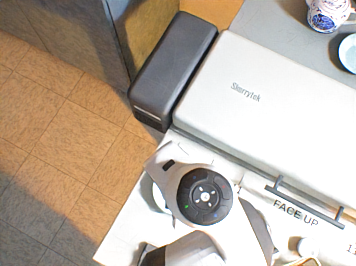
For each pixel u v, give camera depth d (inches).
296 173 35.40
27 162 76.51
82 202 74.31
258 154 35.92
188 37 39.40
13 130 78.31
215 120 36.80
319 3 40.46
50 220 73.46
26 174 75.87
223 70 38.17
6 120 78.89
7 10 70.30
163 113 37.66
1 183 75.44
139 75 38.44
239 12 43.82
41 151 77.08
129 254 36.83
